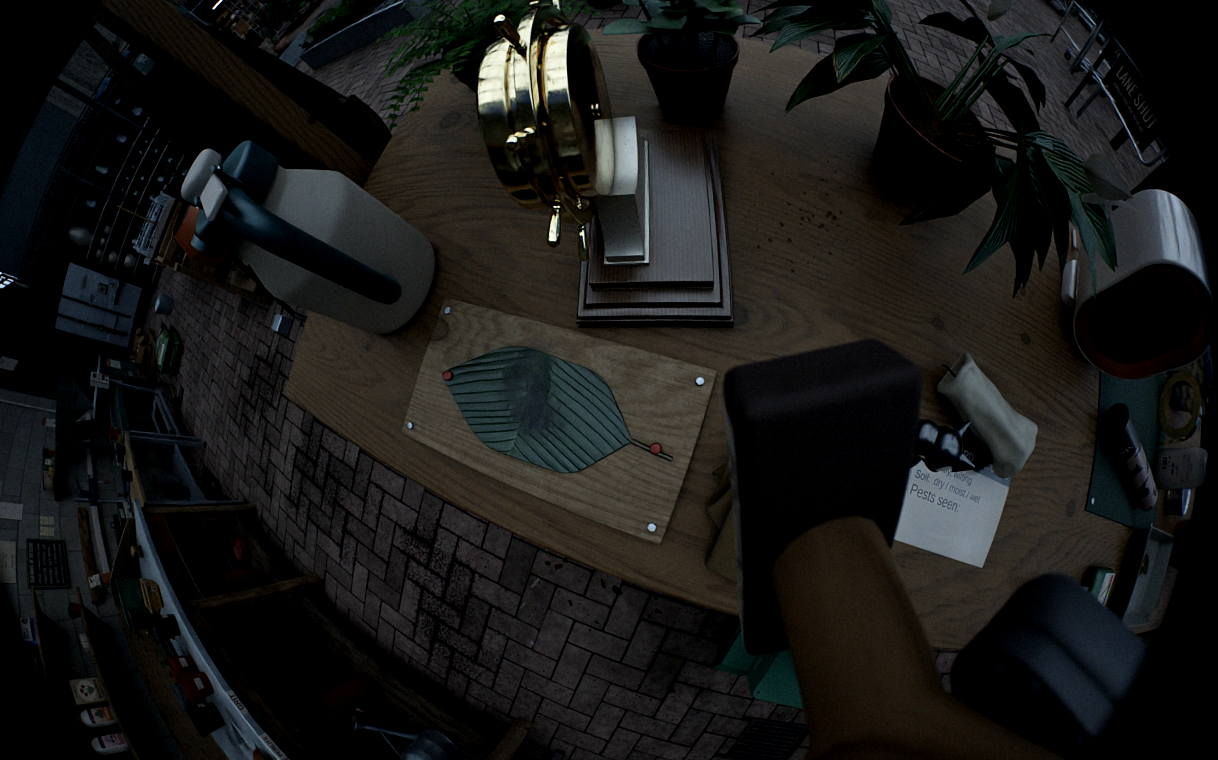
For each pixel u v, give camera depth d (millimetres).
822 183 306
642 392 314
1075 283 178
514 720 1145
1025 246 148
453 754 964
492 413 342
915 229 273
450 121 448
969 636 189
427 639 1296
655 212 301
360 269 237
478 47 315
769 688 765
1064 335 197
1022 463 172
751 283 312
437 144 444
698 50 278
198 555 1468
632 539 303
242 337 2014
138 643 589
